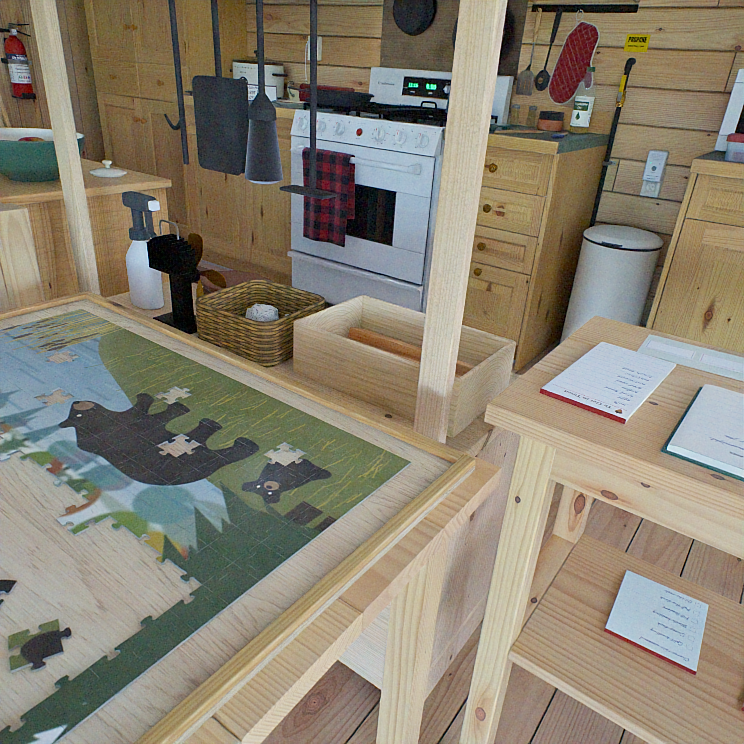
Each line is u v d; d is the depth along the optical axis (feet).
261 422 2.340
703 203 6.534
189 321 4.091
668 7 7.760
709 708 2.739
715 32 7.522
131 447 2.140
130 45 11.480
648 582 3.368
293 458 2.154
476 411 3.211
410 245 8.510
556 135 7.535
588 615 3.159
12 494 1.892
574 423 2.285
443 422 2.760
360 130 8.387
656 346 2.998
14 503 1.856
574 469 2.398
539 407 2.379
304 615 1.515
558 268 8.544
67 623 1.485
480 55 2.107
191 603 1.550
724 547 2.156
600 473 2.338
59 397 2.426
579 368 2.676
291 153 9.198
